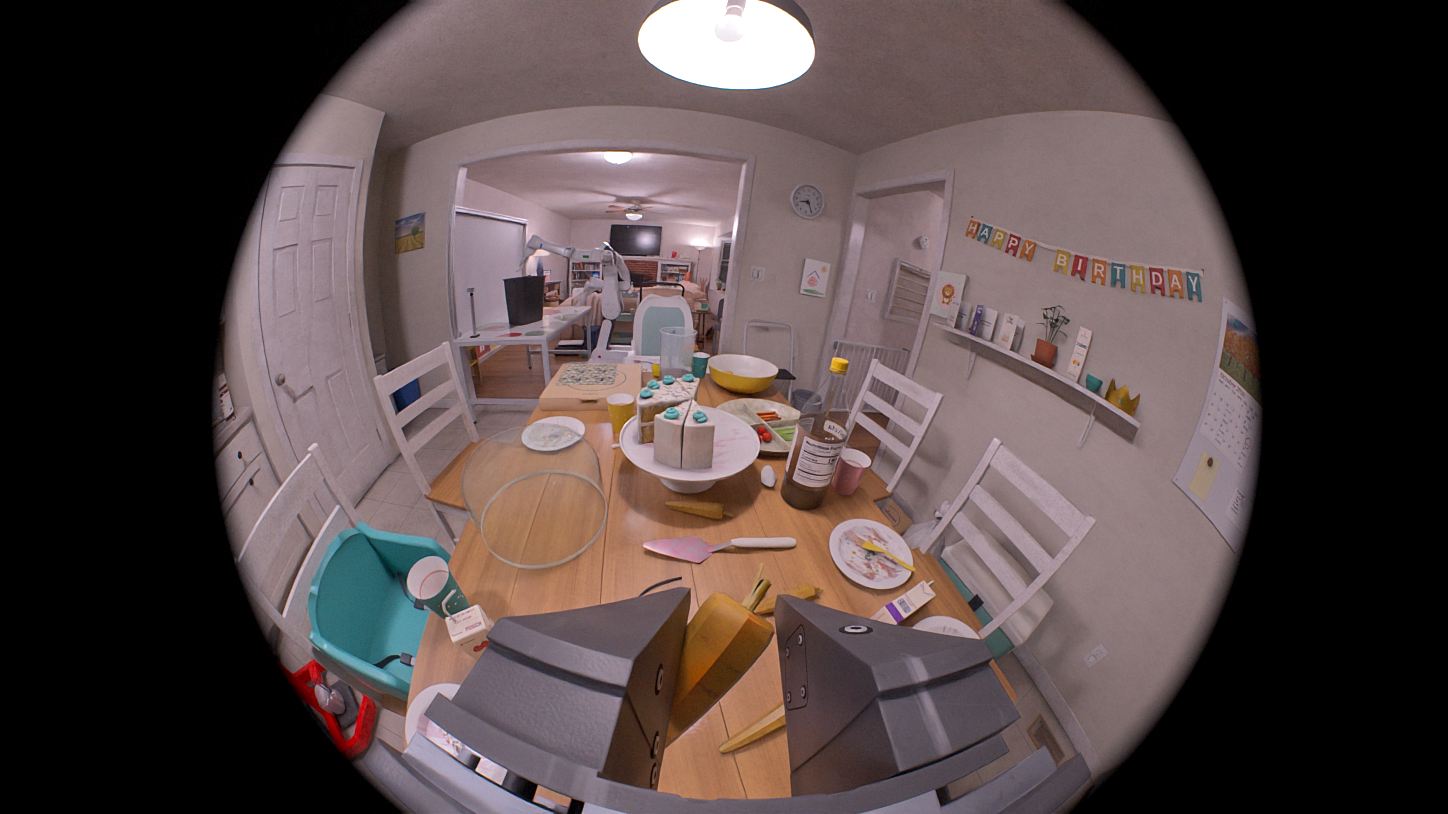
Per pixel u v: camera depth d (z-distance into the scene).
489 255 1.858
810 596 0.411
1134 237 0.322
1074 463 0.721
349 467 0.814
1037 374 0.896
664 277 8.046
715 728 0.237
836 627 0.061
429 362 0.778
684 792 0.152
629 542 0.494
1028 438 0.953
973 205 1.075
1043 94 0.338
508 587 0.348
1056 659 0.521
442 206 1.290
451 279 1.390
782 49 0.328
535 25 0.373
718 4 0.230
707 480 0.525
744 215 1.998
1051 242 0.722
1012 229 0.900
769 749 0.214
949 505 1.209
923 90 0.794
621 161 2.386
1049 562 0.448
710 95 1.300
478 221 1.555
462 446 1.632
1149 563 0.280
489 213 1.628
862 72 0.824
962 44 0.356
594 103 1.285
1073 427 0.736
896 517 1.608
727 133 1.665
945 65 0.537
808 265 2.279
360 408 0.947
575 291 6.821
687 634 0.098
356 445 0.900
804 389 2.843
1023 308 0.941
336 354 0.699
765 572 0.478
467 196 2.261
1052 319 0.740
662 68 0.352
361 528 0.299
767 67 0.381
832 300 2.491
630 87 1.148
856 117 1.306
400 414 0.635
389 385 0.581
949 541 1.334
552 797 0.099
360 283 0.798
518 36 0.399
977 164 0.957
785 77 0.378
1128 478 0.466
